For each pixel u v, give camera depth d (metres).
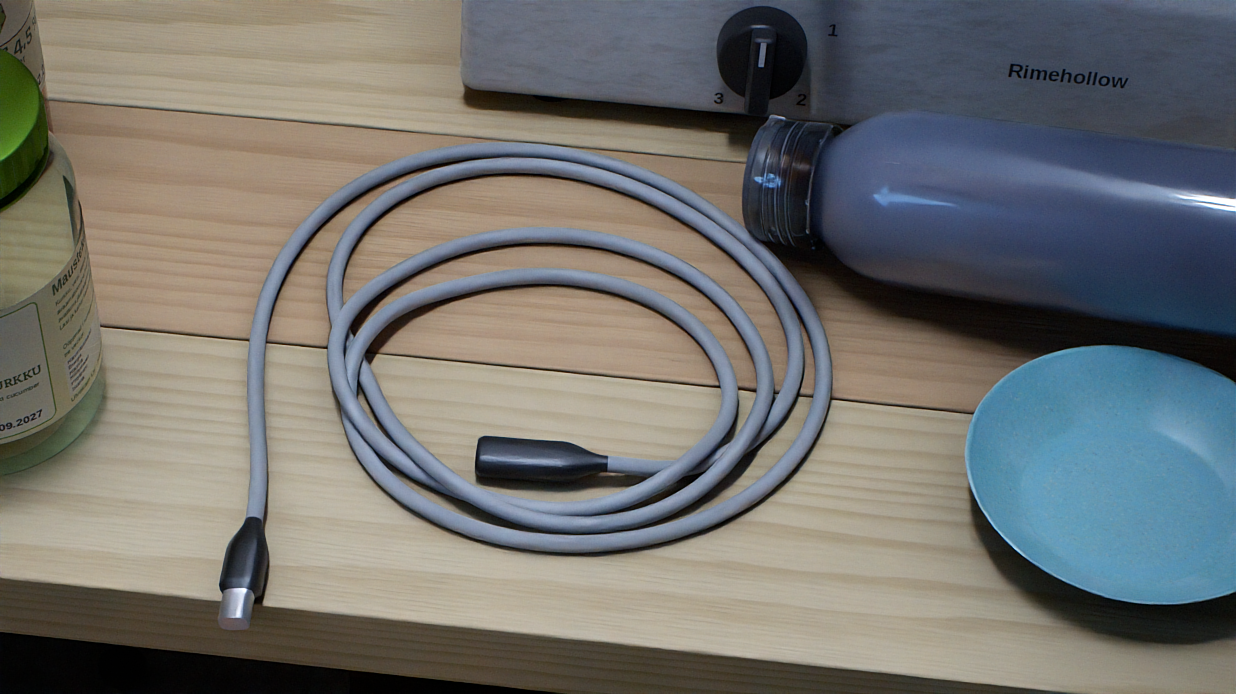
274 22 1.016
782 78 0.934
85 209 0.949
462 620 0.830
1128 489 0.859
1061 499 0.856
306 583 0.839
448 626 0.830
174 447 0.876
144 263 0.931
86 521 0.855
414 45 1.007
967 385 0.894
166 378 0.896
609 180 0.951
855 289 0.923
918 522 0.855
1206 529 0.848
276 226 0.943
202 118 0.980
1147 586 0.832
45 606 0.851
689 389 0.892
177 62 1.001
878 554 0.847
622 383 0.894
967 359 0.902
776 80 0.935
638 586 0.838
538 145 0.961
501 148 0.961
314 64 1.000
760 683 0.831
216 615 0.842
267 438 0.878
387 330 0.910
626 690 0.845
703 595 0.836
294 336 0.908
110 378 0.896
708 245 0.937
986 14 0.920
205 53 1.004
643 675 0.837
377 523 0.855
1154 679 0.815
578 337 0.908
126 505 0.860
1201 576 0.833
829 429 0.881
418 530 0.853
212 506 0.859
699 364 0.900
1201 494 0.858
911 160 0.873
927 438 0.879
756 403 0.874
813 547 0.849
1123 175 0.845
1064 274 0.859
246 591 0.823
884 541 0.850
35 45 0.919
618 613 0.831
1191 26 0.912
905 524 0.855
